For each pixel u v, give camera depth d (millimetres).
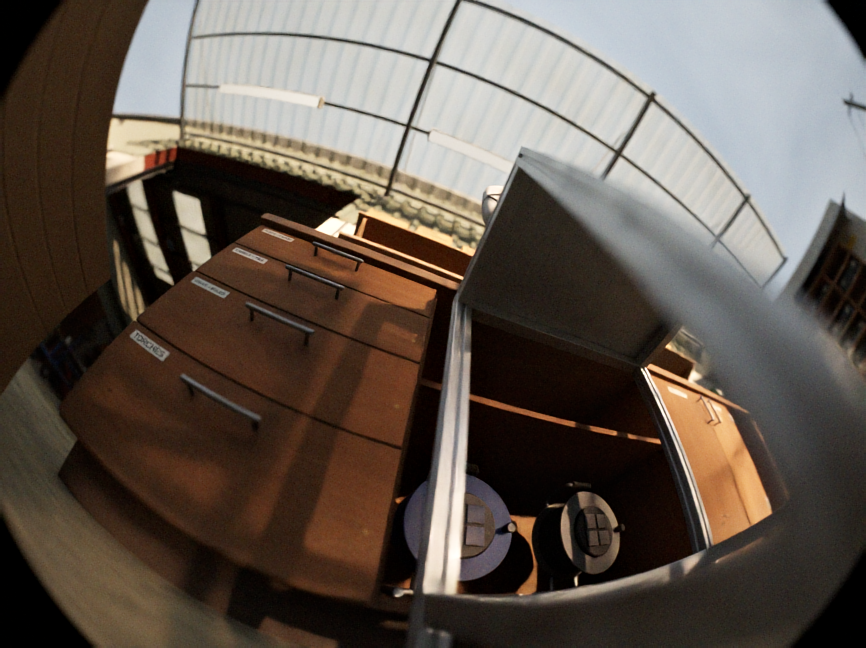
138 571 104
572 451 717
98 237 220
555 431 657
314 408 421
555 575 543
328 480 342
